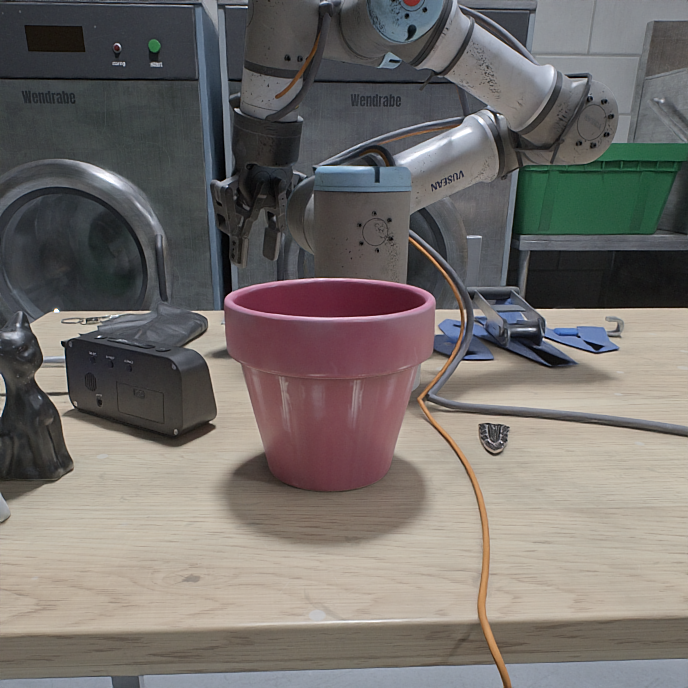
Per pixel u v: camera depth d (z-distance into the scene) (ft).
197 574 1.127
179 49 5.552
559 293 9.596
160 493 1.403
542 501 1.378
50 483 1.444
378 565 1.154
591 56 8.384
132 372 1.692
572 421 1.810
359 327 1.185
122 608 1.039
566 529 1.272
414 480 1.467
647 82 8.257
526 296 9.590
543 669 4.818
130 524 1.282
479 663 1.051
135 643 1.001
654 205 7.260
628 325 2.907
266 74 2.083
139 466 1.528
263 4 1.973
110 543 1.217
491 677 4.740
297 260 6.183
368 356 1.211
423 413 1.863
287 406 1.303
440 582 1.108
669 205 7.805
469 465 1.508
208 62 5.841
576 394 2.024
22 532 1.252
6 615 1.022
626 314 3.123
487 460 1.568
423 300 1.399
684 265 7.518
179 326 2.592
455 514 1.324
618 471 1.515
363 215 1.809
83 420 1.800
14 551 1.191
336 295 1.595
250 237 6.204
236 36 5.534
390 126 5.880
